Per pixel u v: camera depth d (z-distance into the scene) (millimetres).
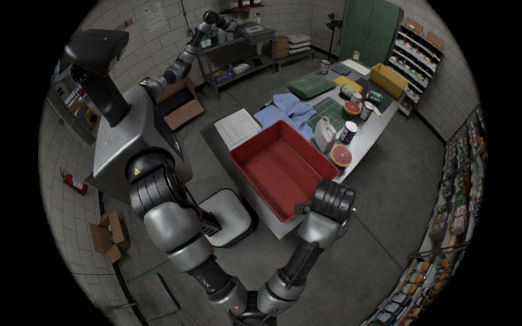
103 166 209
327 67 1127
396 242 1141
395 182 1505
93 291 434
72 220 735
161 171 251
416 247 1034
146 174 254
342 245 1244
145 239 1319
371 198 1451
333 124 892
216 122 950
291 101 967
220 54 2346
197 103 2081
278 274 248
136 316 682
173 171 304
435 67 1037
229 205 1278
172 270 1164
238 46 2427
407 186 1452
